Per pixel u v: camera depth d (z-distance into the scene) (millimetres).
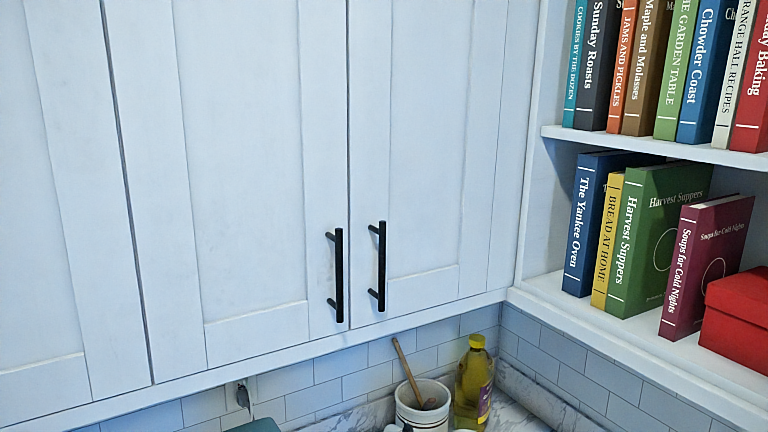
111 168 603
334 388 1298
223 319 731
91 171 593
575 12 863
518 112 926
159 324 680
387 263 854
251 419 1089
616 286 861
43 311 611
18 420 620
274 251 749
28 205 576
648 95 789
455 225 923
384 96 770
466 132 876
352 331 854
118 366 665
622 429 1242
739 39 659
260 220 725
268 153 707
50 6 535
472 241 945
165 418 1080
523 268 1009
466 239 935
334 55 712
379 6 729
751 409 669
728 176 954
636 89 792
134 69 590
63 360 629
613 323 851
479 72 853
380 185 807
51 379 627
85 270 616
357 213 798
